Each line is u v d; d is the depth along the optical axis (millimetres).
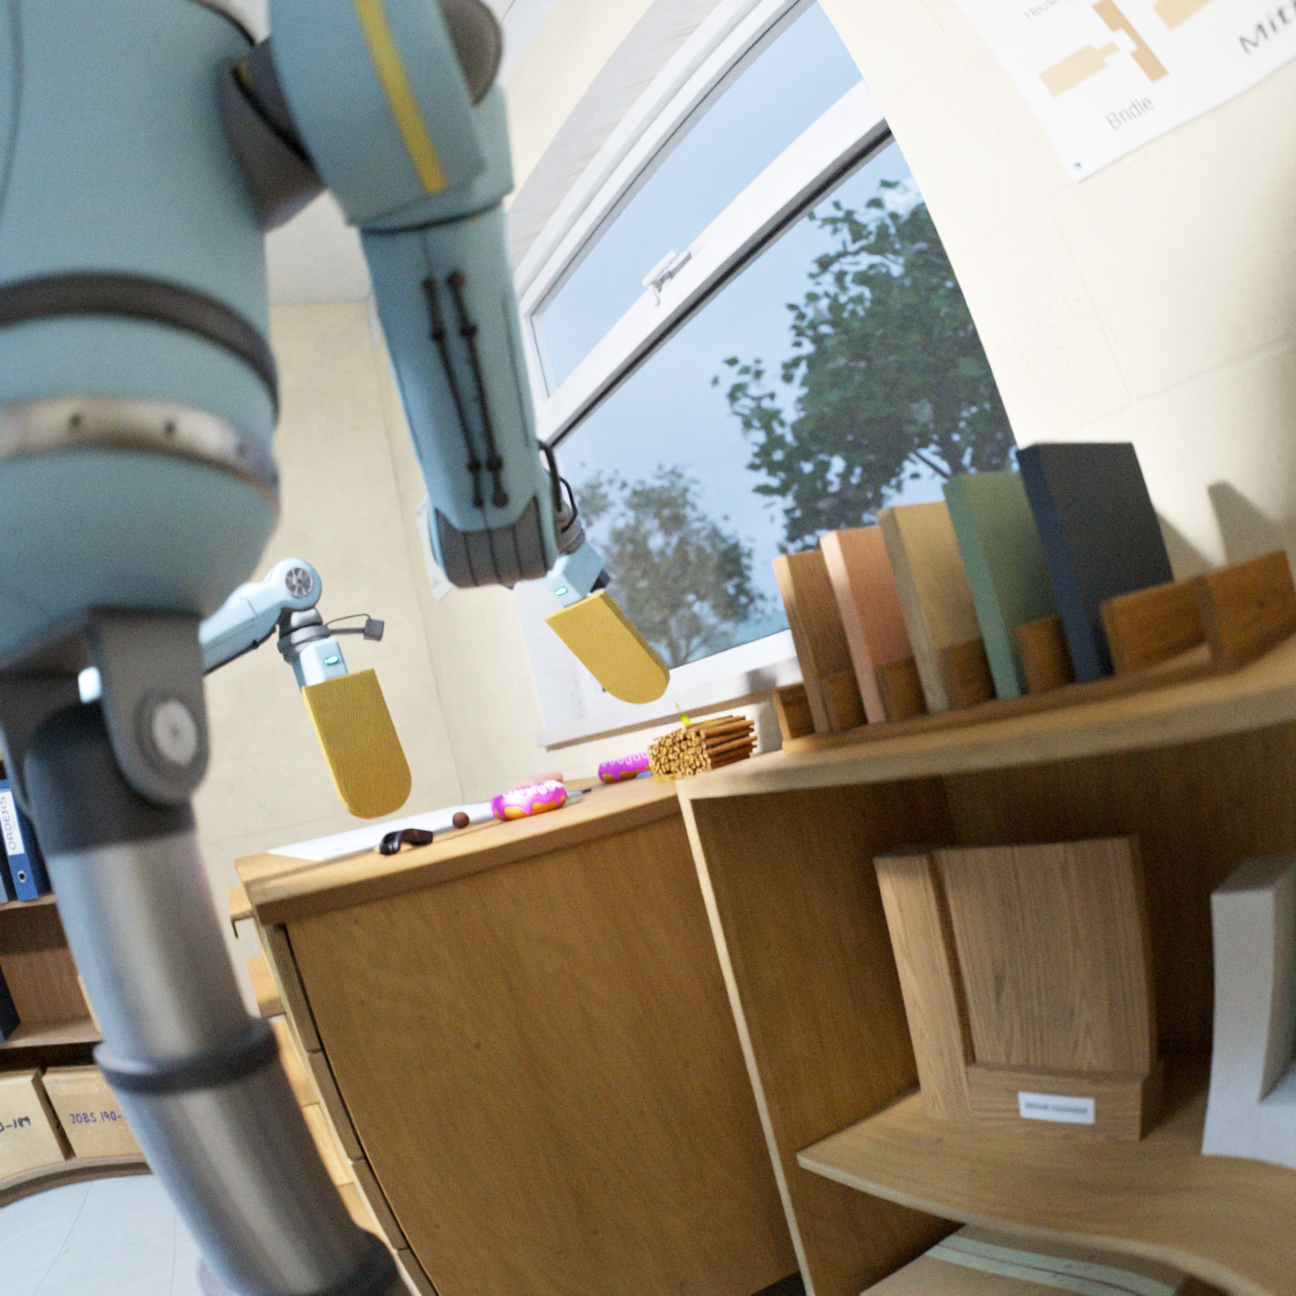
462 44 392
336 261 2567
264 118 393
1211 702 385
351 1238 388
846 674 793
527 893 878
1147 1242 417
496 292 539
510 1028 837
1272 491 611
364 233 490
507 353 577
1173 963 742
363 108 369
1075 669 574
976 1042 766
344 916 787
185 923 390
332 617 2626
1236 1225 389
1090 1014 653
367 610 2683
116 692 371
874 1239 836
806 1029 852
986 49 732
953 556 723
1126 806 788
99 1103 1687
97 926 360
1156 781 754
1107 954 637
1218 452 654
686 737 1162
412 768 2652
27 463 274
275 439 2636
